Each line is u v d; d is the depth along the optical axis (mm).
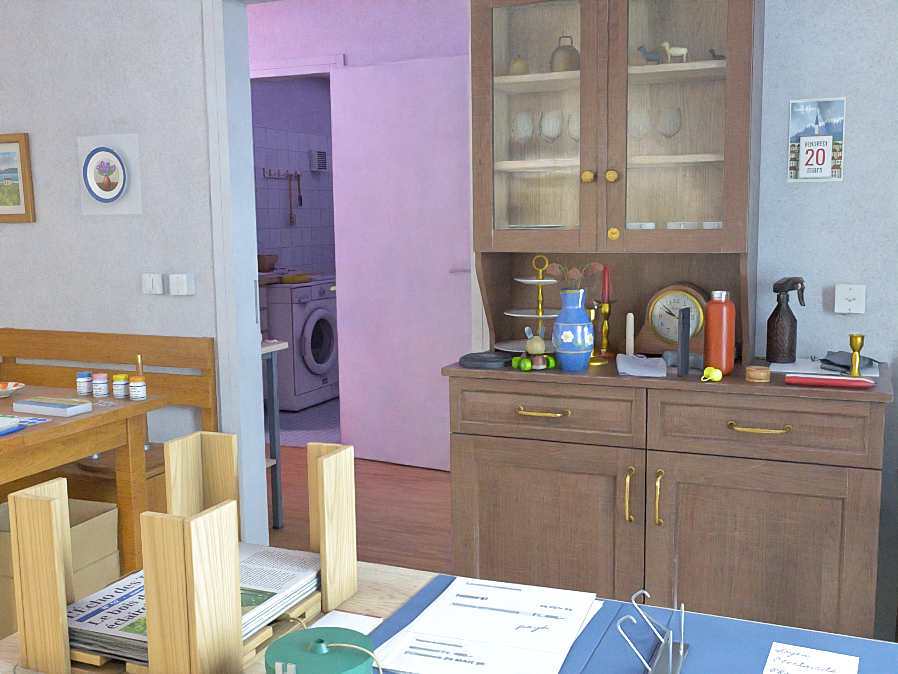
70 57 3482
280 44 4970
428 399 4717
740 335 2629
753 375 2231
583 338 2397
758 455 2223
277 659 967
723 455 2271
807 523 2199
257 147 6936
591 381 2348
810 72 2493
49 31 3506
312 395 6350
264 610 1190
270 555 1363
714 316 2299
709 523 2291
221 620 1072
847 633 2194
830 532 2185
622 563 2392
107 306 3563
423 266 4637
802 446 2185
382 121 4657
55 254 3634
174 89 3314
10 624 2643
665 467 2316
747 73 2285
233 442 1414
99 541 2745
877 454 2118
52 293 3666
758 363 2506
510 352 2766
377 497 4310
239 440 3380
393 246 4713
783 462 2203
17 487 3241
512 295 2884
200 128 3291
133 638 1099
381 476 4656
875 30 2420
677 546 2336
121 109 3418
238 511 1433
